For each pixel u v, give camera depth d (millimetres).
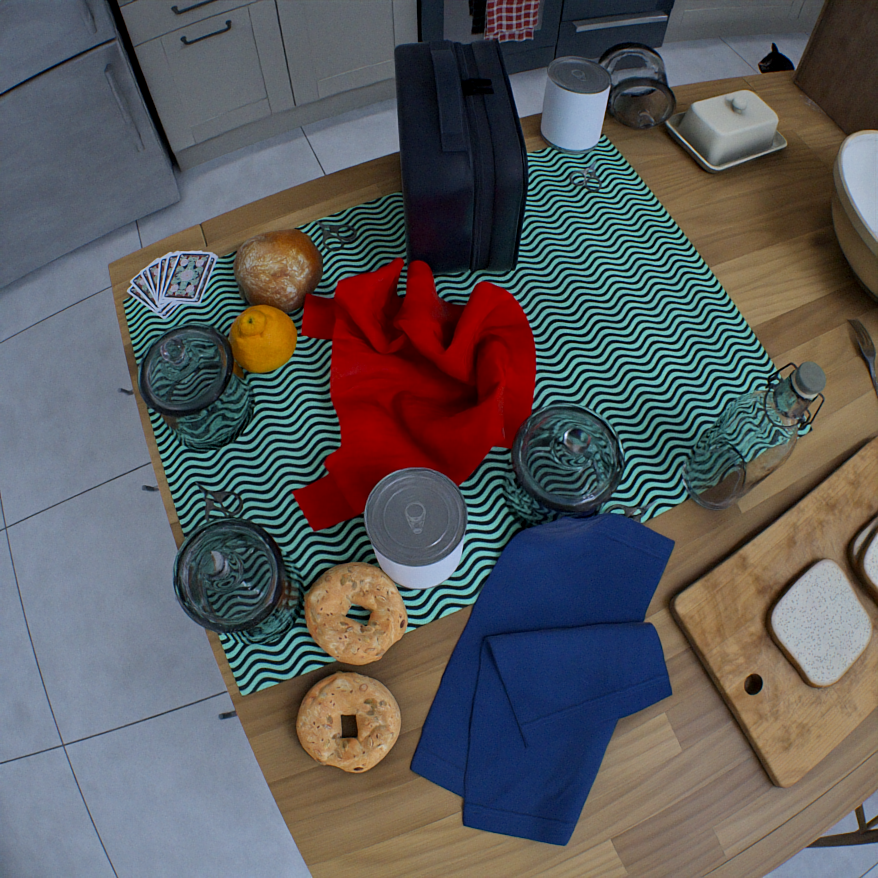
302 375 722
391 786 568
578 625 622
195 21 1492
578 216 803
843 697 567
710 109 811
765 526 657
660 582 638
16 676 1437
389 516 553
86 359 1776
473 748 578
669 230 798
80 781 1344
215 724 1418
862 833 1051
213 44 1595
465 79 640
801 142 880
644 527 651
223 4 1482
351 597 614
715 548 649
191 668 1466
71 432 1692
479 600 631
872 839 1006
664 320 747
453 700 597
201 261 775
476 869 536
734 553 630
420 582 601
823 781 550
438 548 543
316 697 575
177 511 666
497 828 548
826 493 650
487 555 650
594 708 582
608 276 769
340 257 780
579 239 789
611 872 529
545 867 535
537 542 641
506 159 604
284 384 718
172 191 1881
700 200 821
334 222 800
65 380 1752
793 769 542
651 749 576
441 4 1750
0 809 1292
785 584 615
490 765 571
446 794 565
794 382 476
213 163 2048
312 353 732
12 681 1431
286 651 615
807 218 818
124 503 1617
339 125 2099
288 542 655
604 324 744
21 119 1375
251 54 1686
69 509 1610
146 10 1386
